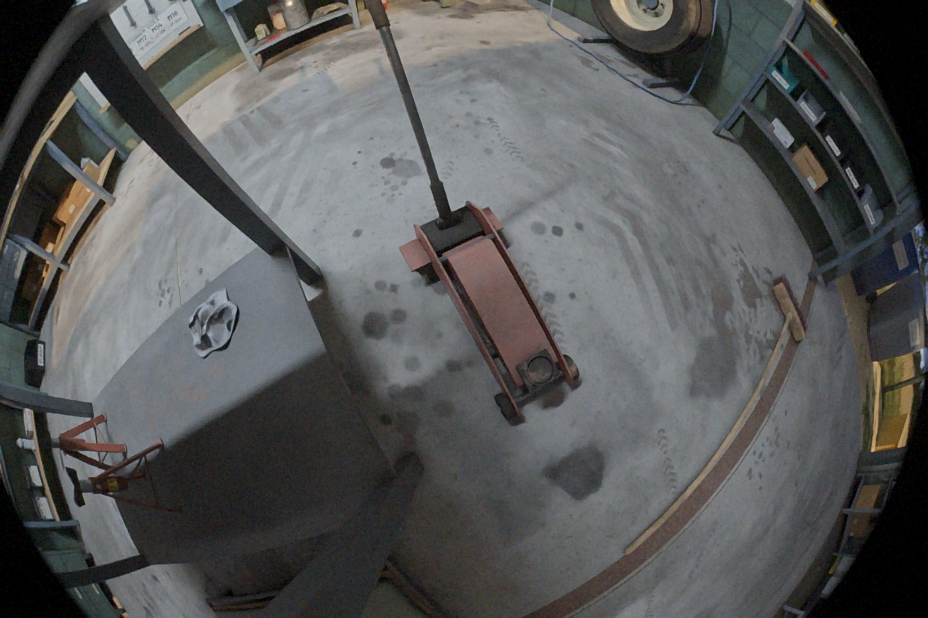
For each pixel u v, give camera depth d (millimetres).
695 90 1103
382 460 461
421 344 735
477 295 627
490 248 646
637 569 507
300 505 430
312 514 425
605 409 672
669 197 867
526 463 642
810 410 570
